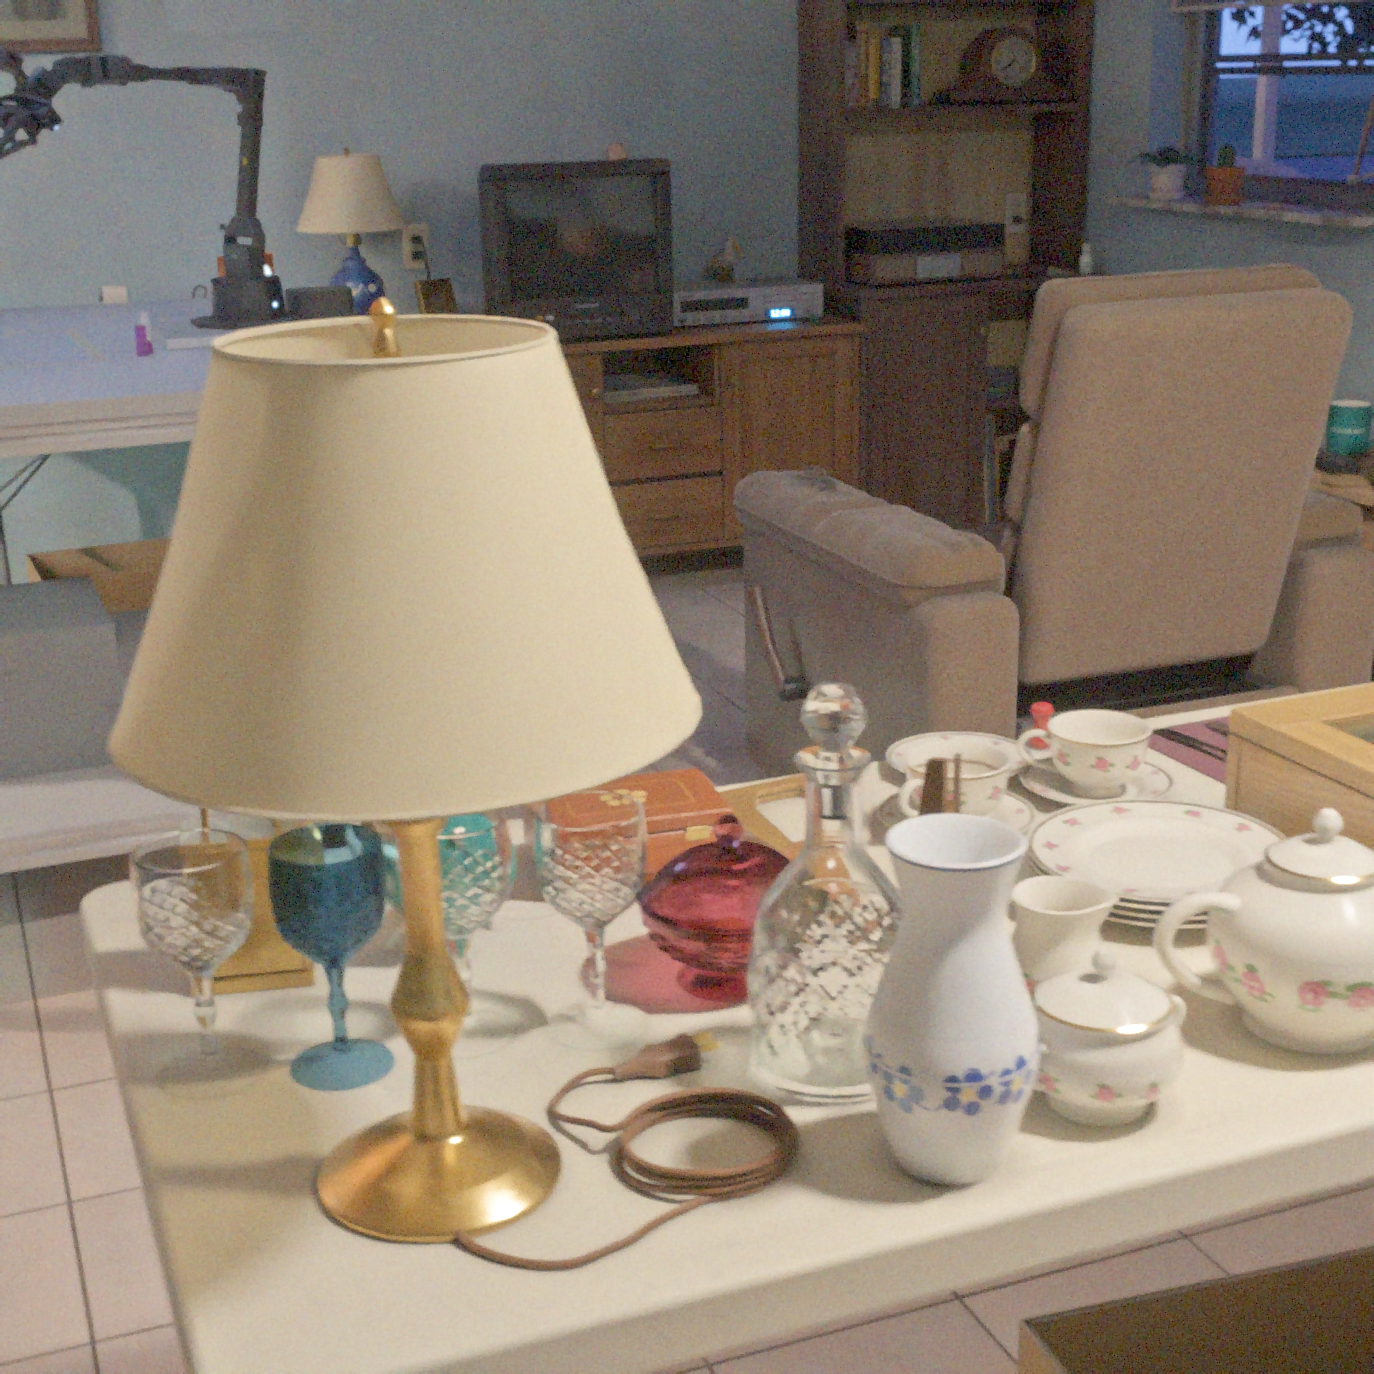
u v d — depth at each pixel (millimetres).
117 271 4896
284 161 4972
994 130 5661
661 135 5320
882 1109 1114
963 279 5423
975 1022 1073
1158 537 3071
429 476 914
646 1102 1173
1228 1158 1143
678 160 5357
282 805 909
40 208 4790
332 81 4962
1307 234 4715
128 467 5039
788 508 3426
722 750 4058
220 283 3536
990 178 5699
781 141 5452
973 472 5498
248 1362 975
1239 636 3254
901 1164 1128
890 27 5361
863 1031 1124
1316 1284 1859
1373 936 1209
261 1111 1212
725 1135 1173
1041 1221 1100
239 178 3546
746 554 3645
